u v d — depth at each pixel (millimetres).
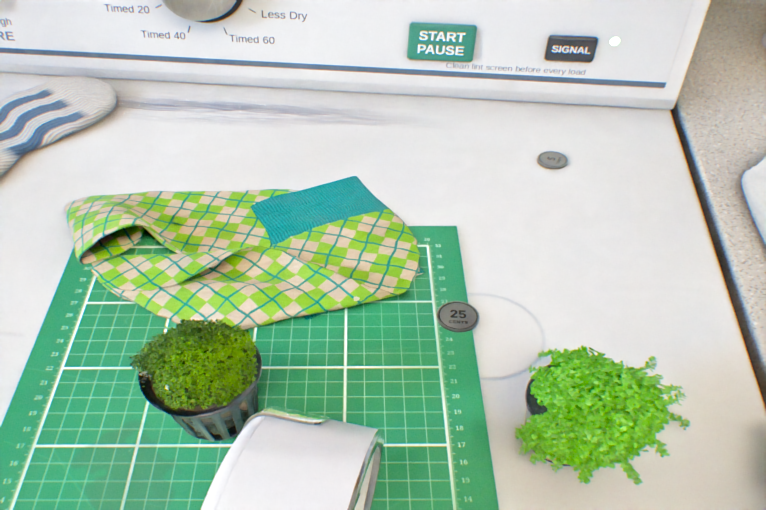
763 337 380
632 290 405
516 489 320
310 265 399
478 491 317
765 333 382
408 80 540
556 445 282
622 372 307
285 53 537
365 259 415
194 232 435
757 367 377
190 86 564
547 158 490
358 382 359
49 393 356
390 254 418
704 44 605
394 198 464
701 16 487
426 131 518
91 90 544
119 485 320
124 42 547
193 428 331
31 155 501
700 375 363
